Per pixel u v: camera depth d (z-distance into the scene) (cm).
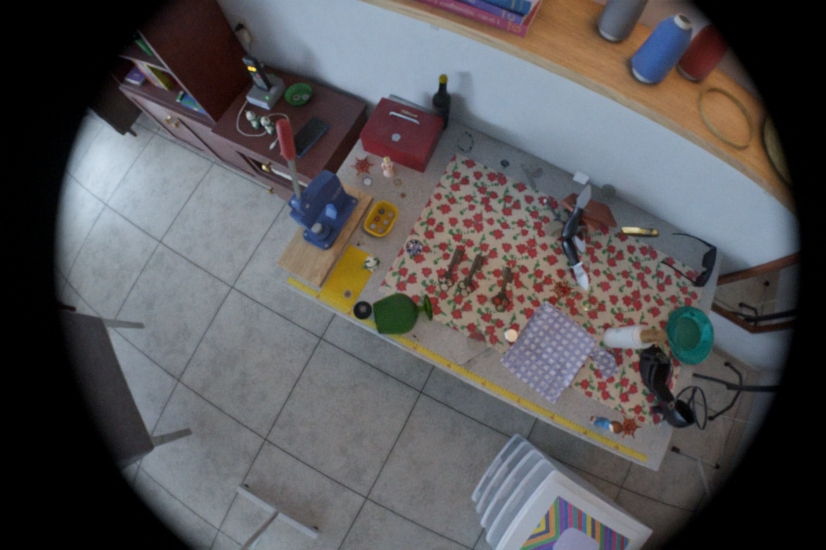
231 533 137.2
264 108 111.2
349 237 90.5
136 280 167.0
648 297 88.8
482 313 87.0
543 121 84.8
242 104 111.6
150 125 192.1
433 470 148.1
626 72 46.7
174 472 143.3
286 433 150.6
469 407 155.4
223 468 145.3
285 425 151.6
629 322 87.0
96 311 161.9
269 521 127.5
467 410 155.1
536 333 84.5
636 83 46.3
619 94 45.9
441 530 141.2
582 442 151.8
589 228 89.2
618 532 98.0
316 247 88.6
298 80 114.3
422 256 90.5
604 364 83.8
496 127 95.9
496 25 47.8
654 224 94.4
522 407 81.4
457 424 153.4
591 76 46.2
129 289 165.7
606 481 147.0
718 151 44.6
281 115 110.4
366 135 90.7
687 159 71.2
